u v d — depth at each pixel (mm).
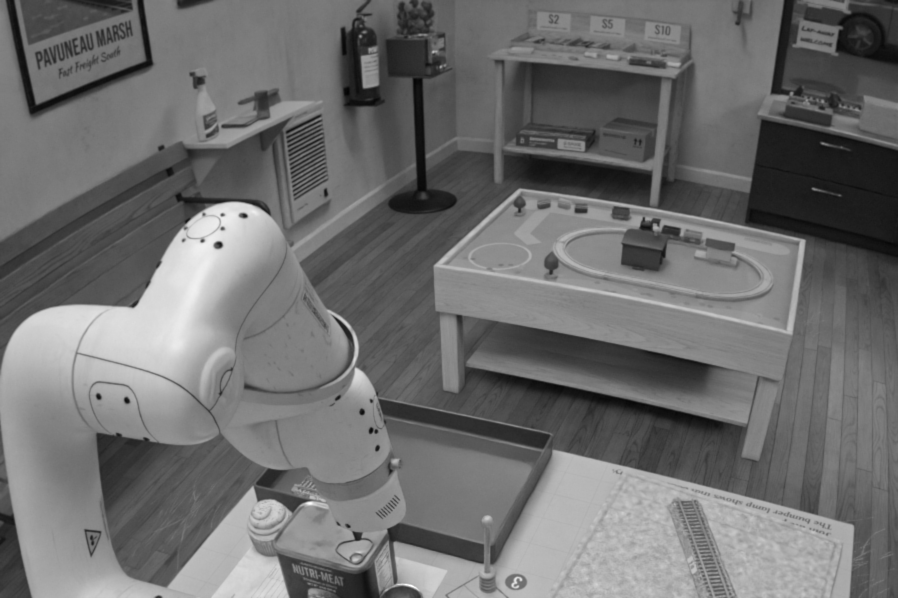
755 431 2432
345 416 644
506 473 1092
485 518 872
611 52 3701
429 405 2682
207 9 2336
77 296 2320
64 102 1952
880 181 3504
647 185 4300
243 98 2730
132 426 430
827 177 3598
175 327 412
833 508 2368
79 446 491
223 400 440
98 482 535
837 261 3683
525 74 4158
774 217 3911
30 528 488
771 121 3500
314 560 858
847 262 3686
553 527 1026
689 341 2274
